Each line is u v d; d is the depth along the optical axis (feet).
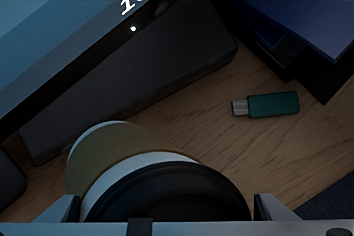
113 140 0.981
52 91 1.528
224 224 0.571
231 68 2.038
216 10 1.929
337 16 1.813
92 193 0.874
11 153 1.919
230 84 2.026
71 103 1.826
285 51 2.012
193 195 0.808
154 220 0.809
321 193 1.968
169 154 0.899
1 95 1.379
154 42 1.887
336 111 2.040
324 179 1.989
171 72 1.872
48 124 1.808
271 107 1.992
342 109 2.043
